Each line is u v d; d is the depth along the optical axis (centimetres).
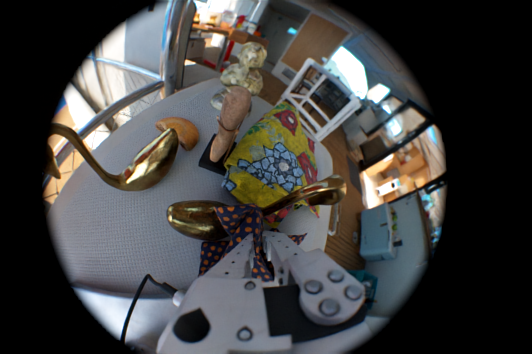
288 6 126.2
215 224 11.6
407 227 77.8
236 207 9.6
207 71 60.6
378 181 265.3
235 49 227.1
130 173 11.1
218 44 248.7
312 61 68.2
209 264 13.0
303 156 24.0
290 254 6.5
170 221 8.8
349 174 172.0
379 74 161.3
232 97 9.6
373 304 61.5
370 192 195.0
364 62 181.7
